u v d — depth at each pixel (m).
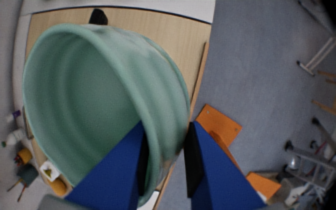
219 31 0.952
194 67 0.339
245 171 1.310
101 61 0.119
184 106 0.070
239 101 1.098
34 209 0.533
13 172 0.423
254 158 1.253
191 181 0.053
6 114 0.394
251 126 1.152
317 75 0.884
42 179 0.548
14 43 0.349
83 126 0.138
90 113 0.143
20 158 0.448
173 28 0.316
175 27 0.315
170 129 0.057
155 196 0.465
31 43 0.347
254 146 1.210
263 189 0.476
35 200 0.564
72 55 0.102
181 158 1.301
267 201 0.926
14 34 0.340
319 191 1.054
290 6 0.731
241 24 0.907
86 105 0.140
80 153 0.121
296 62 0.909
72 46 0.091
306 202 1.637
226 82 1.065
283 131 1.134
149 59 0.057
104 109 0.140
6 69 0.356
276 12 0.801
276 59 0.945
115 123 0.140
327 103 0.941
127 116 0.133
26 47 0.352
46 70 0.089
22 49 0.355
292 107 1.048
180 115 0.066
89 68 0.124
